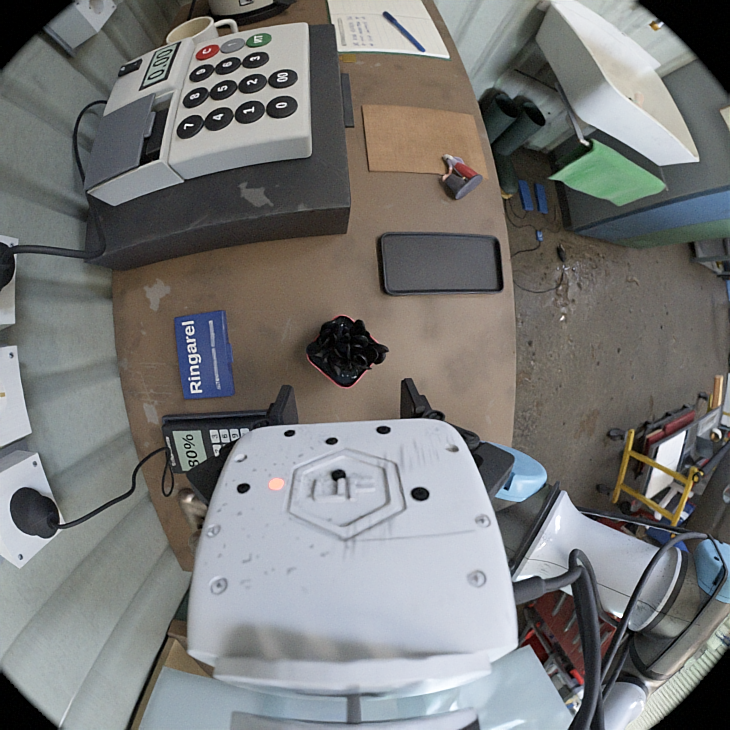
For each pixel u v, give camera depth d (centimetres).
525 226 109.1
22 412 14.3
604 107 29.6
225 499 8.7
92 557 22.7
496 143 92.1
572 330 117.9
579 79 29.4
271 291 35.4
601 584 12.2
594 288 115.7
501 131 77.8
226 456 13.6
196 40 20.0
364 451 10.7
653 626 7.2
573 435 126.8
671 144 27.4
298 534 7.4
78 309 26.7
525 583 6.9
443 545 6.8
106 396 32.2
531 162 104.0
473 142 33.2
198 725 19.1
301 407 37.9
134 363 35.2
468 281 36.4
